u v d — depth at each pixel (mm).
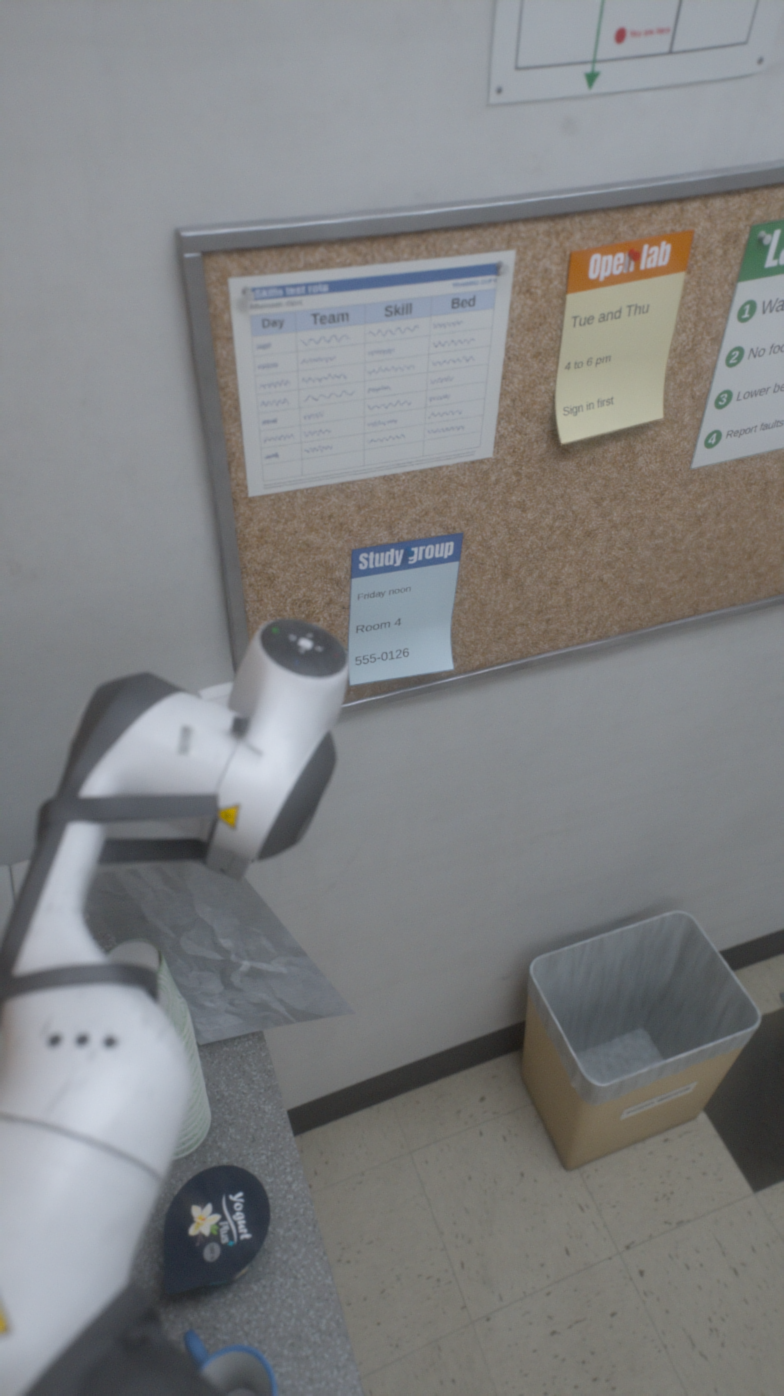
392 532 1141
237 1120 1183
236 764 708
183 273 878
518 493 1174
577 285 1025
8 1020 602
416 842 1585
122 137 808
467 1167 2046
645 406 1151
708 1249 1964
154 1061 590
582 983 2027
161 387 945
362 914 1661
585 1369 1823
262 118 835
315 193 886
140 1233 577
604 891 1926
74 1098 562
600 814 1737
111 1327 520
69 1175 543
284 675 729
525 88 895
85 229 838
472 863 1687
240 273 893
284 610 1156
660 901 2041
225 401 963
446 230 938
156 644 1136
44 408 919
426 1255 1933
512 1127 2106
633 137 964
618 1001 2132
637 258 1021
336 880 1570
